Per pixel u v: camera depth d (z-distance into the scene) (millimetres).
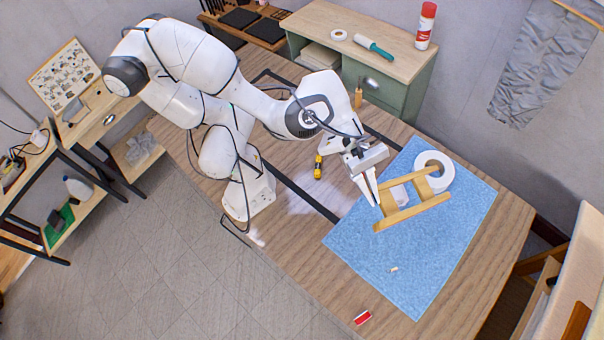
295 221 968
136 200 2016
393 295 798
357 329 763
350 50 1242
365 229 919
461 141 1564
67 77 1380
